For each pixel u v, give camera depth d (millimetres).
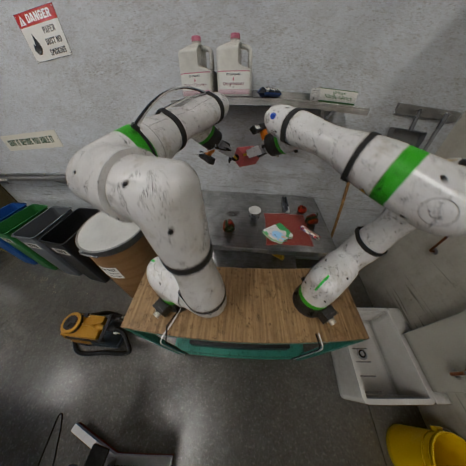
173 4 650
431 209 204
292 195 1347
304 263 1852
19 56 814
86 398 892
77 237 988
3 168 1518
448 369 667
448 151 840
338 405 885
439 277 856
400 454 631
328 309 557
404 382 851
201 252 259
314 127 354
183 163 187
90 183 193
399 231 394
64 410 830
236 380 1031
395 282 1190
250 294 688
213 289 363
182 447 755
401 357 911
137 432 792
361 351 1099
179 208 183
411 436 633
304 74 797
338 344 652
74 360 1056
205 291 345
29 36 742
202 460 717
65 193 1667
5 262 1745
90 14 681
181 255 233
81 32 734
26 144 1267
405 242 1140
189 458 721
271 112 436
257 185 1331
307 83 824
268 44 729
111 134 262
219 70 692
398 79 725
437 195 195
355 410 856
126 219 241
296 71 793
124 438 766
